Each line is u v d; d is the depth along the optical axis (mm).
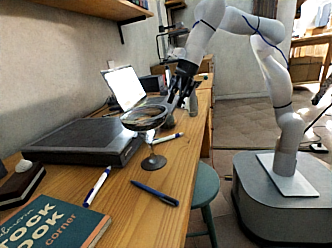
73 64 920
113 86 789
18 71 668
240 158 1096
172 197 331
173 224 279
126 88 889
